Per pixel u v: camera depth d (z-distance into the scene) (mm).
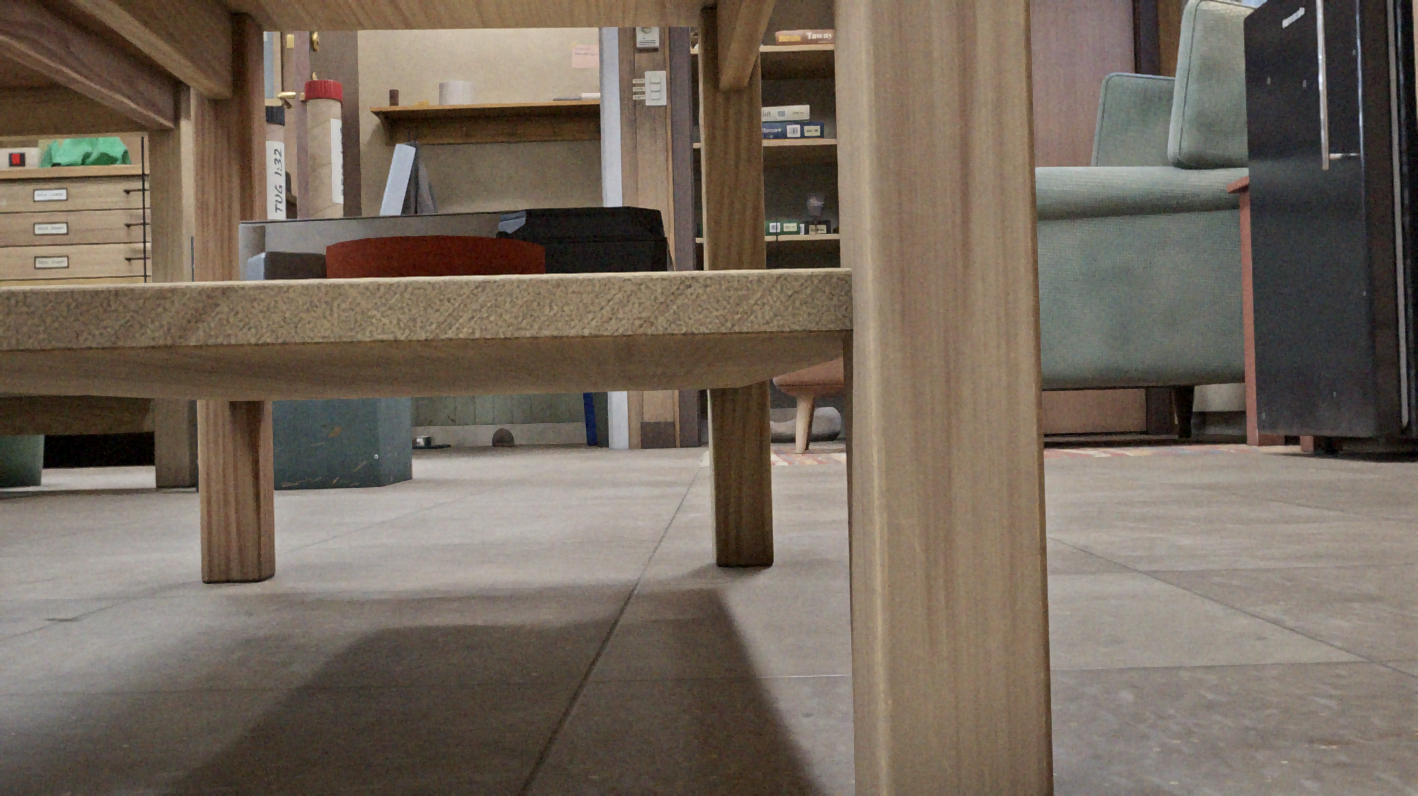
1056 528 1149
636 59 4594
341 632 678
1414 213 2137
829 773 388
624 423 4566
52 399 2491
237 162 911
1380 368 2135
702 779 385
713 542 939
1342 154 2181
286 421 2255
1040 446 310
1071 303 3071
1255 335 2598
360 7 910
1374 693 472
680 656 585
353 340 321
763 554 927
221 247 909
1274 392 2514
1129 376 3071
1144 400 4581
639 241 534
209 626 710
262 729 464
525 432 5894
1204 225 3070
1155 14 4560
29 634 698
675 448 4472
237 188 910
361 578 916
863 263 311
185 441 2474
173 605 799
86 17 2089
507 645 626
